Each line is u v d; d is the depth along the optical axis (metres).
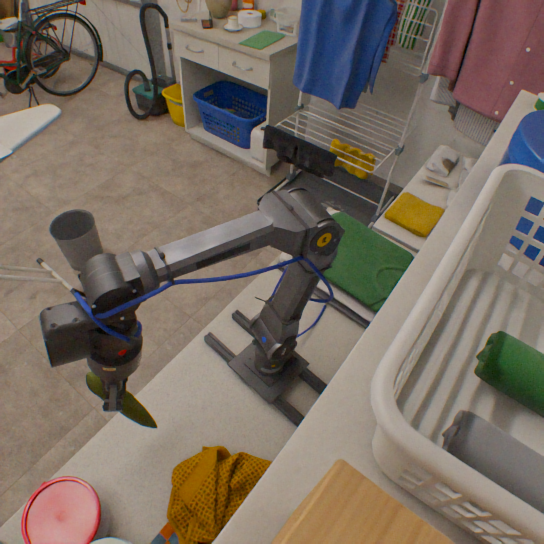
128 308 0.428
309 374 0.838
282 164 2.878
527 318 0.343
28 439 1.534
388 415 0.172
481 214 0.269
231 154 2.869
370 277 0.980
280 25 2.242
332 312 0.969
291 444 0.266
